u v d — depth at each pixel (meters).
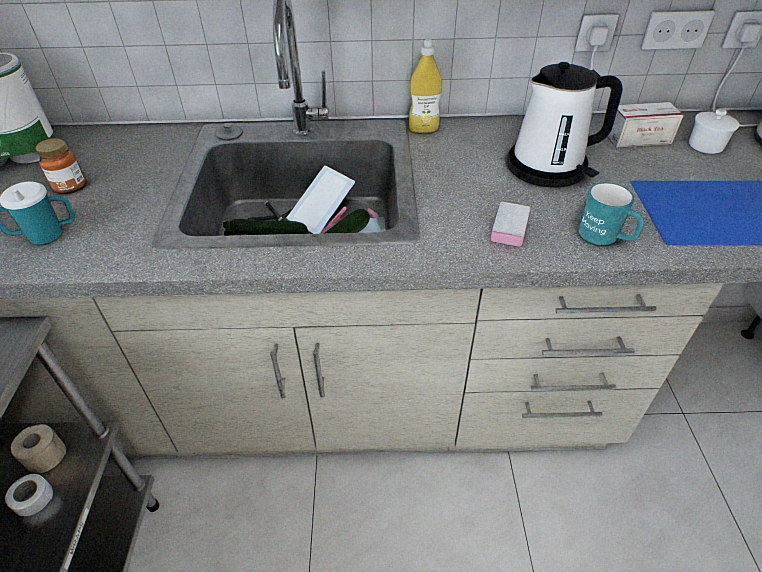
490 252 1.049
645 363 1.276
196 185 1.245
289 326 1.162
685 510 1.549
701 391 1.835
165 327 1.158
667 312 1.151
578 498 1.579
